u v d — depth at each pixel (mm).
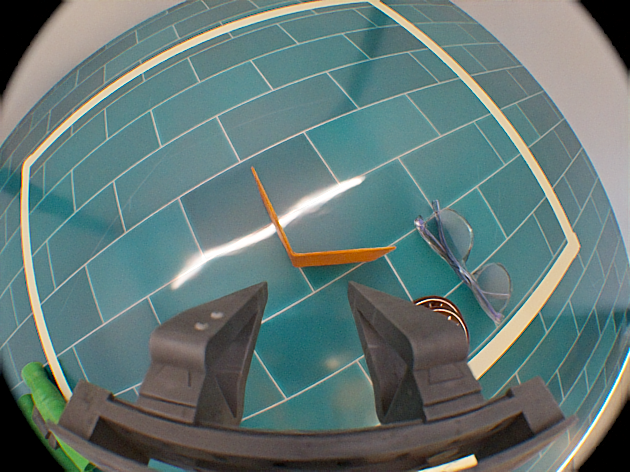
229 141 252
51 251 204
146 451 52
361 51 302
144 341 199
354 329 220
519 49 339
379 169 257
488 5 323
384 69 295
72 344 184
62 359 176
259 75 277
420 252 240
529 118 311
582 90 259
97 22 235
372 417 200
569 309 240
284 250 231
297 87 275
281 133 258
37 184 221
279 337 213
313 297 224
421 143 270
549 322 233
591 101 251
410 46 317
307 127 262
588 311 242
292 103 269
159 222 227
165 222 228
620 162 243
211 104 263
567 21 192
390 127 271
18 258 192
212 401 65
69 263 205
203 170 243
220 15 312
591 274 256
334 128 265
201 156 246
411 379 67
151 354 63
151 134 249
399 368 99
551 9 204
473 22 378
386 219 245
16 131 238
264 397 199
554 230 264
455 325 74
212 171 243
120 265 213
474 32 363
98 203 225
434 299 225
